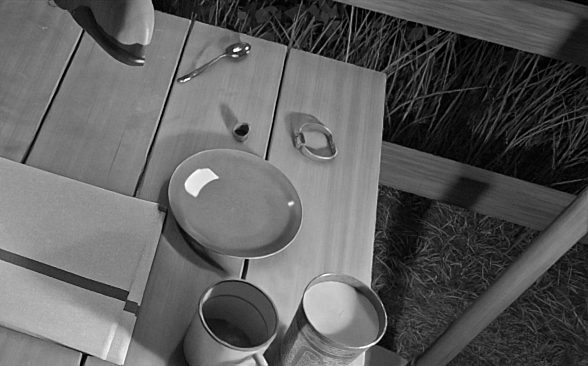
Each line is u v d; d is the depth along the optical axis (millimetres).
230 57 1150
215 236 951
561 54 1276
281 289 923
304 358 785
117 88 1102
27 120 1051
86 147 1031
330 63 1172
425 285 1812
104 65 1128
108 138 1044
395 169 1566
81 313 872
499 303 1148
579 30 1237
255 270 936
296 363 802
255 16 1972
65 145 1030
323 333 753
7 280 891
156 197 990
